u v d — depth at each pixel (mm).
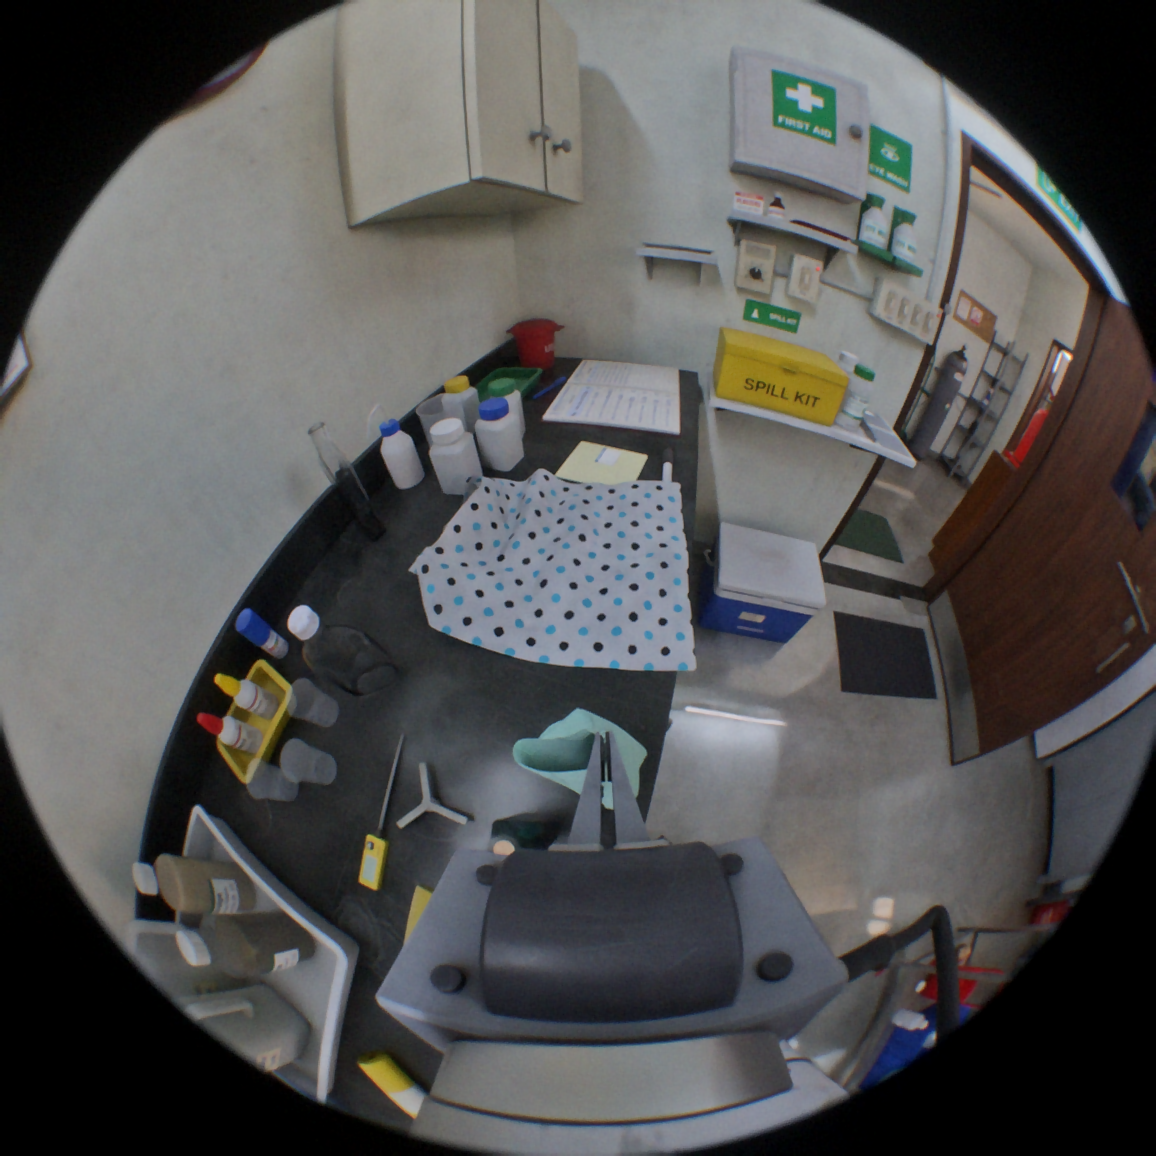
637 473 583
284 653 365
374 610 421
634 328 915
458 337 711
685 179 502
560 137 328
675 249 620
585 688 356
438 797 276
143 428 145
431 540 500
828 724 1044
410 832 248
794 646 1281
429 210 371
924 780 768
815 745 1001
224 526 301
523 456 625
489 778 293
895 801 760
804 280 576
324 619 410
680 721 1131
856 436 680
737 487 1259
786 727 1067
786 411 717
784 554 1182
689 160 450
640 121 377
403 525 525
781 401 703
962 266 860
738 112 243
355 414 500
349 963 114
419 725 326
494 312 816
